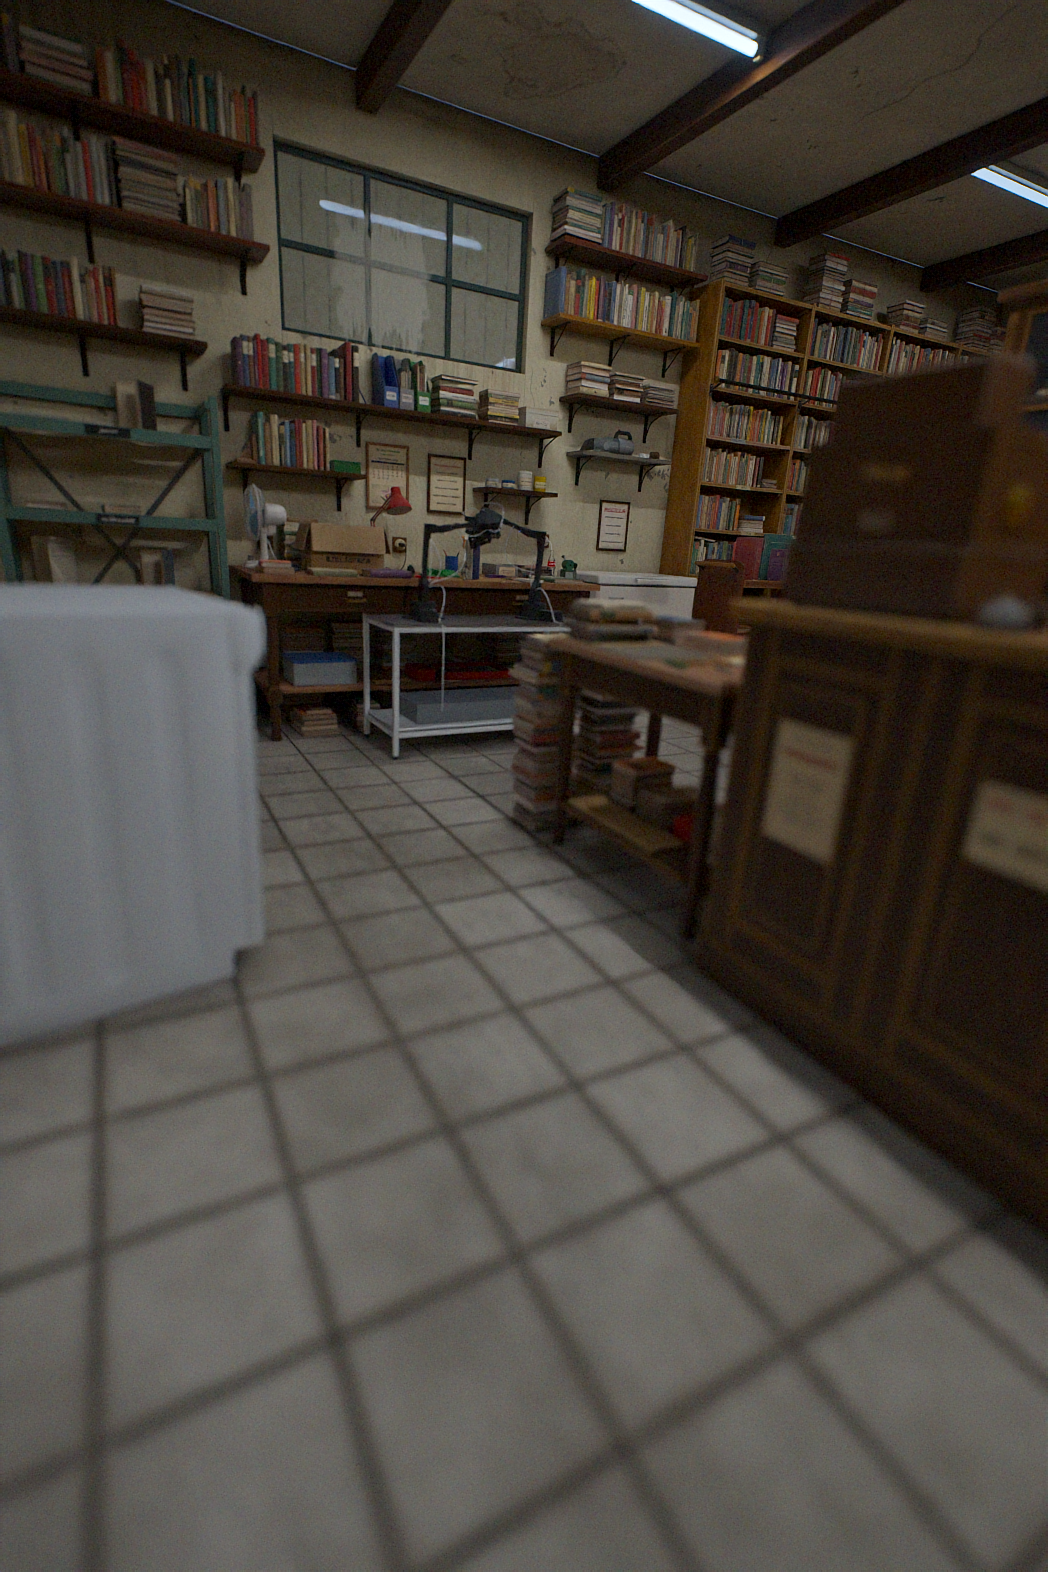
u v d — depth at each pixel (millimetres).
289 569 3627
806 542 1540
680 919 2244
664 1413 971
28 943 1528
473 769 3569
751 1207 1277
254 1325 1046
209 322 3797
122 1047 1569
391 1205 1239
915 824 1391
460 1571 817
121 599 1681
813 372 5309
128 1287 1088
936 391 1302
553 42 3491
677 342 4787
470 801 3135
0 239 3359
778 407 5417
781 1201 1293
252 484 3826
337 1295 1091
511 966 1944
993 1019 1301
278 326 3942
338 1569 814
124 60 3228
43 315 3321
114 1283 1093
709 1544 851
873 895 1484
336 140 3832
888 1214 1282
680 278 4758
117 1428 925
